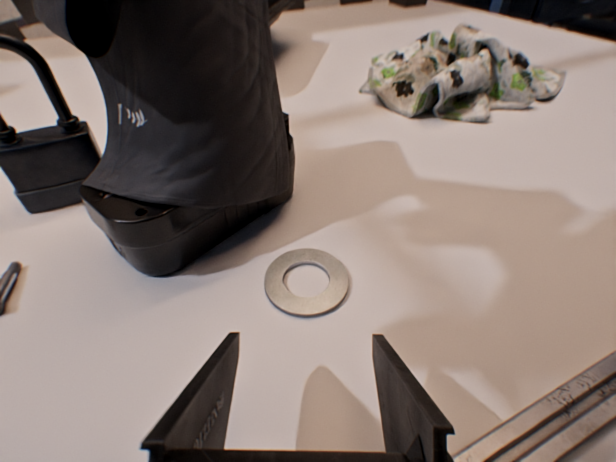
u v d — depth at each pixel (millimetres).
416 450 88
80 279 238
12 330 210
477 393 180
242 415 173
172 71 191
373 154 356
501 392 180
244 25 211
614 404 157
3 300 220
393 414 113
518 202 296
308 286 232
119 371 190
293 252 249
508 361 193
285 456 75
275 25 753
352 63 565
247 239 265
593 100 447
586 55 579
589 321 211
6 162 261
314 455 76
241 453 76
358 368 190
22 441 166
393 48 622
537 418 152
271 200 279
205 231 240
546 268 242
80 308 221
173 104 198
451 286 231
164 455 72
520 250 255
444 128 396
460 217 282
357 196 304
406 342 201
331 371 189
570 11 1257
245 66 211
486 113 401
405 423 99
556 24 3788
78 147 277
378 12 836
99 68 221
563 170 331
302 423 170
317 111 433
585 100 448
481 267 243
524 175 325
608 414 153
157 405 177
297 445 163
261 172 237
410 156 352
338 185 316
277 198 284
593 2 1284
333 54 601
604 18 3386
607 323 210
